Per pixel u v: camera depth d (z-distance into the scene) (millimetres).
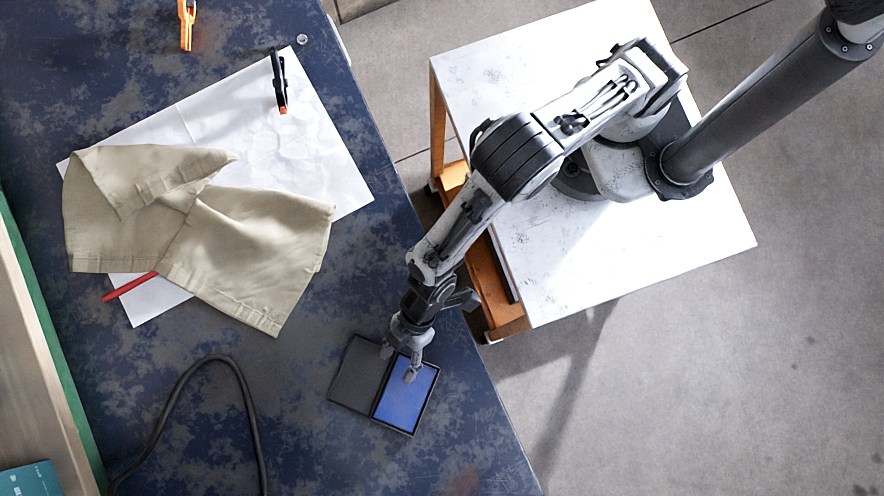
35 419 577
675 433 1893
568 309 1076
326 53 1160
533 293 1080
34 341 590
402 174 2013
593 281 1083
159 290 1096
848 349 1929
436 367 1061
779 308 1948
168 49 1162
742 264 1968
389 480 1049
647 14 1156
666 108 874
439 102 1285
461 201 683
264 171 1127
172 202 1103
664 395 1910
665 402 1907
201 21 1170
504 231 1096
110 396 1070
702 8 2095
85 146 1135
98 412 1066
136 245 1105
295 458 1054
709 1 2099
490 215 675
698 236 1094
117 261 1101
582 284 1082
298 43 1163
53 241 1109
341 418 1064
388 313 1090
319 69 1156
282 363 1077
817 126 2034
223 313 1090
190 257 1081
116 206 1109
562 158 615
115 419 1064
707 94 2051
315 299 1093
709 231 1096
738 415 1901
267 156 1131
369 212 1116
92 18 1171
